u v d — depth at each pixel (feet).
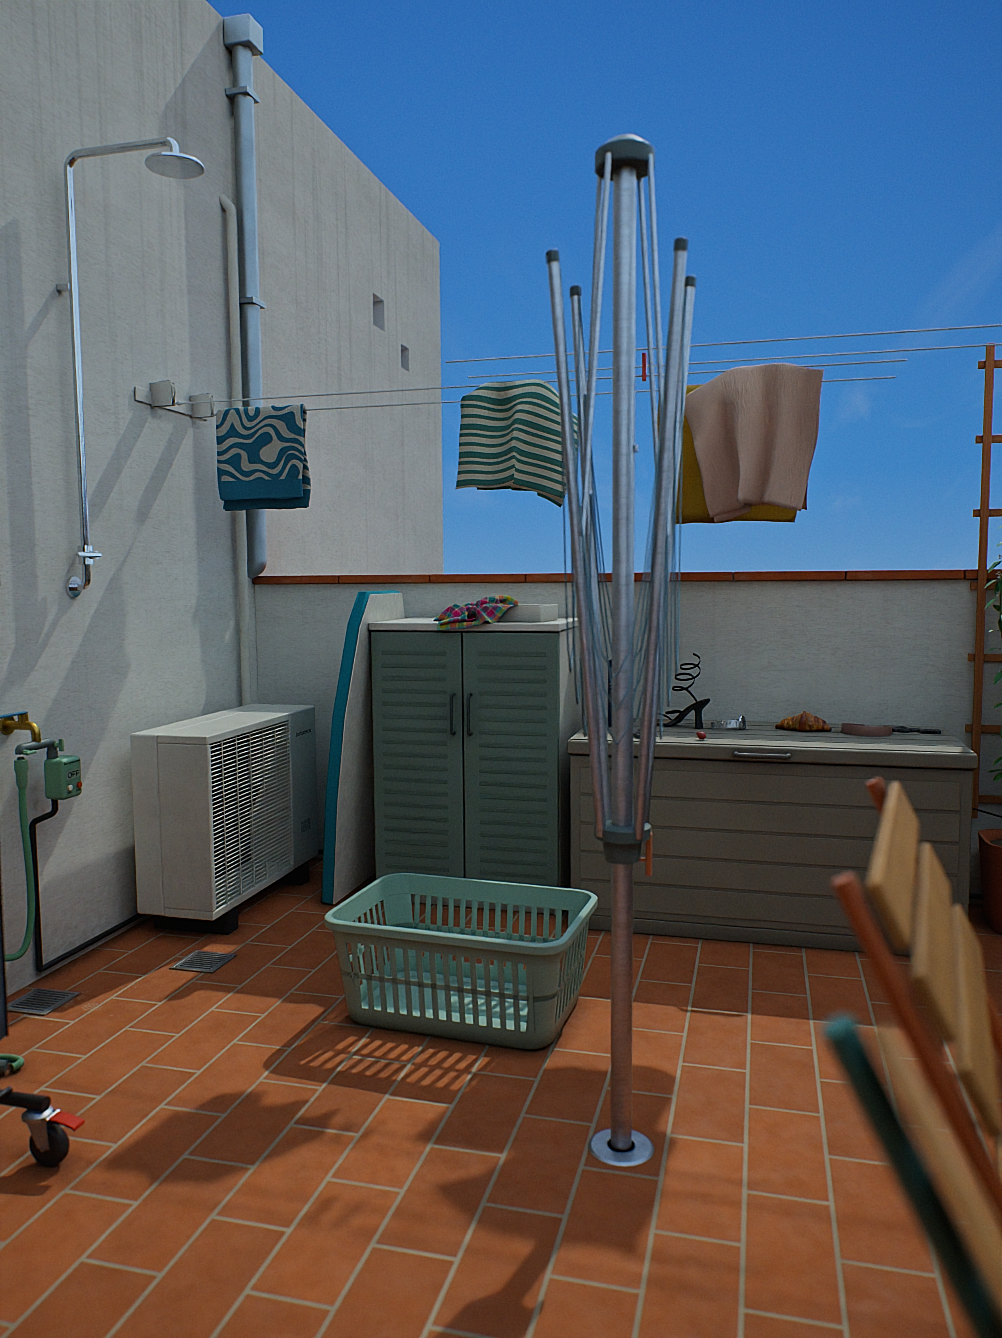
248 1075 6.799
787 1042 7.219
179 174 8.346
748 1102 6.399
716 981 8.317
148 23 9.770
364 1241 5.085
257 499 10.523
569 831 10.379
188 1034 7.421
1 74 7.910
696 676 9.943
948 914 3.124
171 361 10.238
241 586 11.446
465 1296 4.689
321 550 13.797
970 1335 4.425
